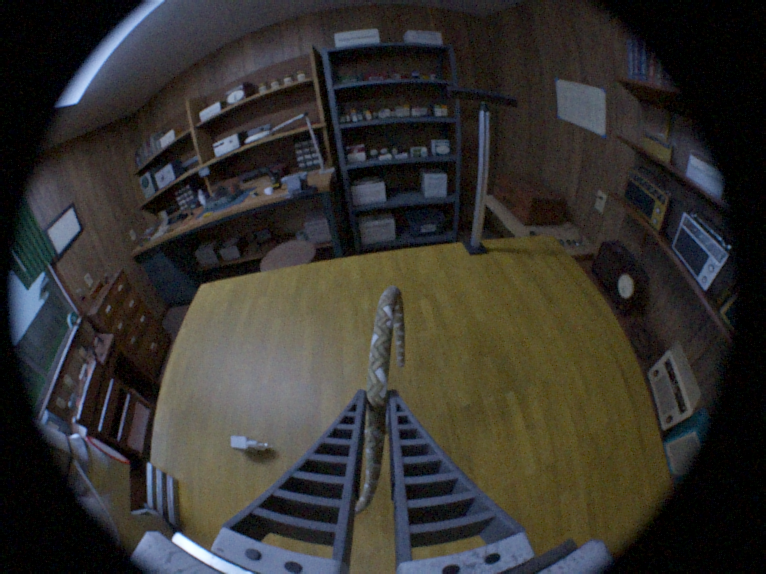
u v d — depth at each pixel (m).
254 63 1.077
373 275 0.640
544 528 0.128
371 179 1.842
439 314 0.523
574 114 0.672
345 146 1.771
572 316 0.450
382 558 0.166
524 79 0.924
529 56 0.690
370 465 0.135
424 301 0.555
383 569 0.145
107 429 0.312
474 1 0.485
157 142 1.158
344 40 0.918
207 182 1.531
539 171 1.286
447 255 0.669
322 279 0.652
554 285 0.533
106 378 0.593
